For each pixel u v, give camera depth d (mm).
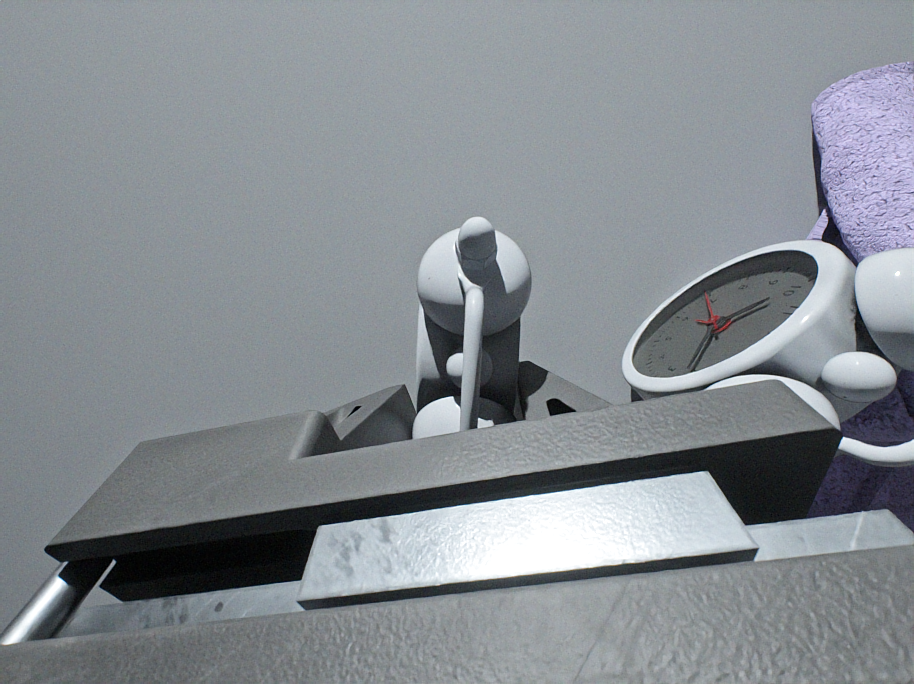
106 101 149
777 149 130
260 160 147
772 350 82
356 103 140
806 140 129
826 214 120
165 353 162
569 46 131
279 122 144
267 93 143
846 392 74
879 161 105
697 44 128
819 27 124
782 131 129
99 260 159
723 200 134
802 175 131
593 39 130
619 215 138
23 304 165
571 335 145
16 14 147
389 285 149
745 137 130
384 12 135
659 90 131
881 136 107
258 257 152
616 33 129
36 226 159
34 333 166
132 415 168
